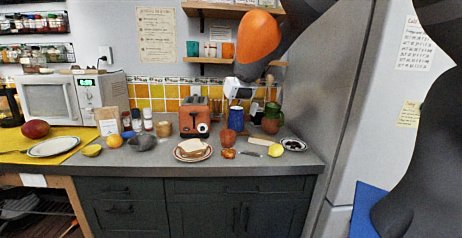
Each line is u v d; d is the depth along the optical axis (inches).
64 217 40.31
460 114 10.89
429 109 13.55
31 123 29.19
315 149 33.98
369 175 26.61
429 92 13.85
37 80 33.04
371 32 21.22
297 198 31.52
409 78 21.68
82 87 34.35
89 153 25.94
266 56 19.13
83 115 36.09
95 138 33.05
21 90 33.23
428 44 20.28
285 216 33.20
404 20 19.17
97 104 35.66
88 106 35.27
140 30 43.54
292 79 44.94
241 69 20.73
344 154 26.03
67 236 35.83
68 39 42.70
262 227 33.70
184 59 38.67
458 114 11.04
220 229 32.96
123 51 44.95
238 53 20.09
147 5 41.94
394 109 23.03
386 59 20.59
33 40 41.83
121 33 43.49
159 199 29.12
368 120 23.24
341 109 26.91
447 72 12.54
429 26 10.35
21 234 34.41
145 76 47.14
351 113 24.80
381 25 19.74
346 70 25.84
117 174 25.79
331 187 28.77
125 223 30.81
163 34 44.32
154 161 27.12
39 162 24.24
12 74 43.95
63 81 33.61
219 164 27.25
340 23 26.96
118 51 44.84
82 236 36.33
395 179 27.52
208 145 30.59
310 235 34.67
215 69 48.46
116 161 26.48
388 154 25.57
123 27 43.08
